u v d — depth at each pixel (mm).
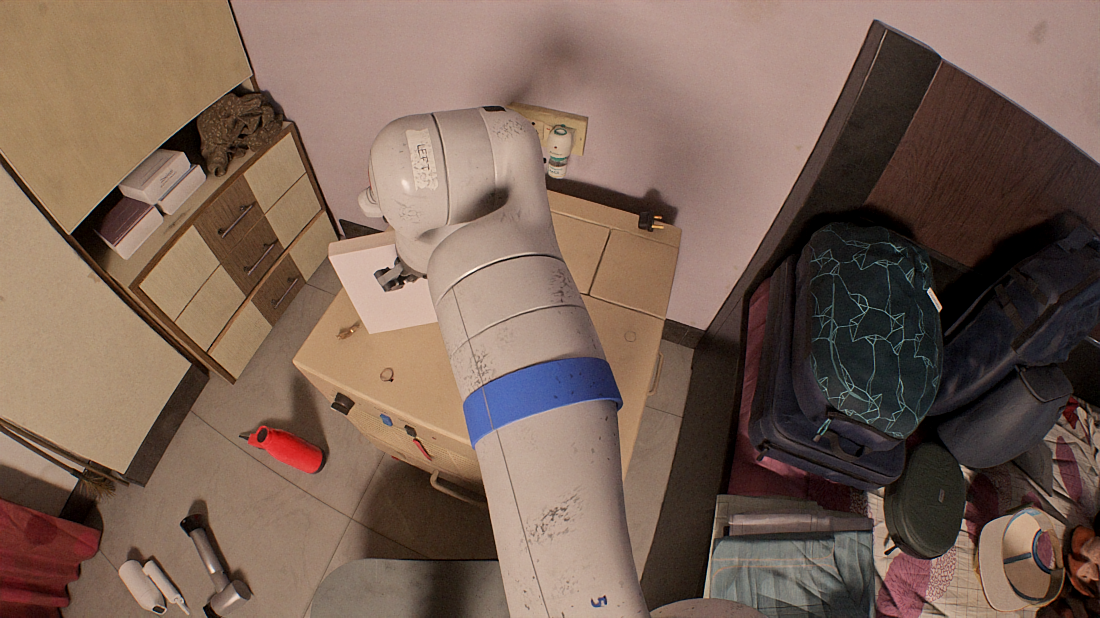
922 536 440
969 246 563
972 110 417
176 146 1055
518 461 149
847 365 460
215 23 783
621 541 128
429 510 985
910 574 453
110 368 777
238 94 1062
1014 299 433
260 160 1019
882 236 519
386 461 1053
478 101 879
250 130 966
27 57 382
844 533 460
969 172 481
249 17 838
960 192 512
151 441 929
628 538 132
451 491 856
